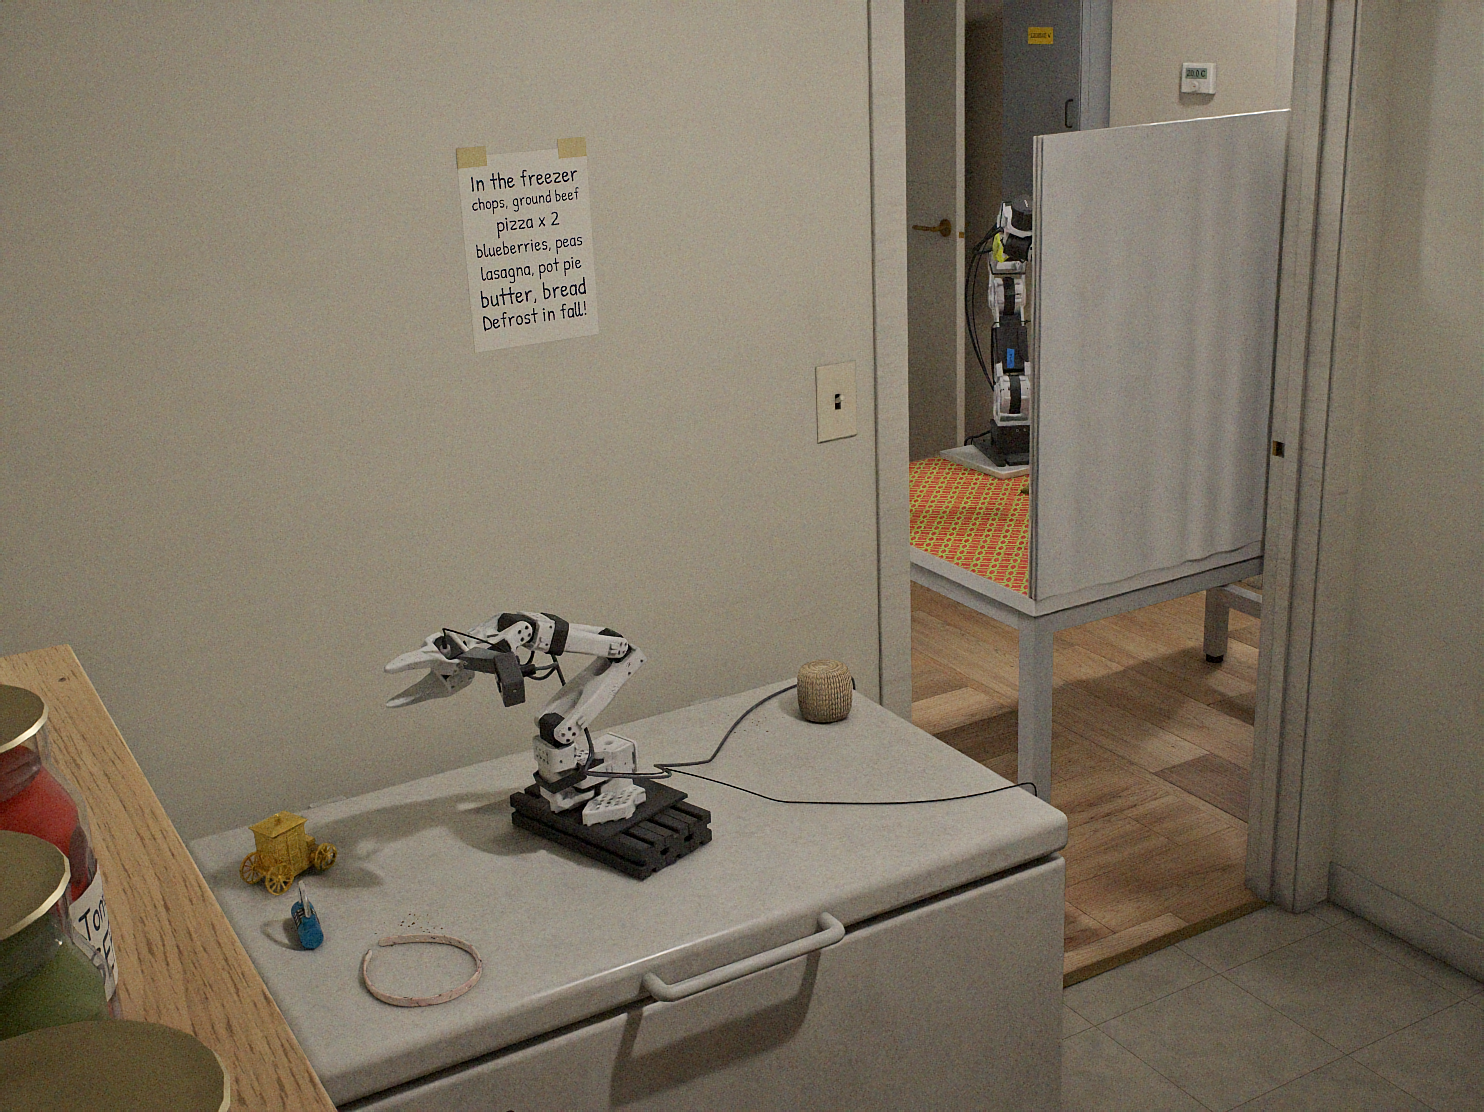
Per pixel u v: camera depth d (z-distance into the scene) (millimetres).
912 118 5967
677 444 2433
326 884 1987
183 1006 598
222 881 2005
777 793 2157
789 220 2429
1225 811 3841
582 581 2414
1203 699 4418
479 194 2189
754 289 2429
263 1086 552
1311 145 2988
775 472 2529
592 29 2208
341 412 2174
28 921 403
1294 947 3307
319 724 2270
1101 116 5313
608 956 1815
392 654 2297
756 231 2407
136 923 653
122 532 2076
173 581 2123
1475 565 3008
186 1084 339
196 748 2194
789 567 2587
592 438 2362
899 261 2528
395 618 2285
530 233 2237
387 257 2151
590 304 2307
